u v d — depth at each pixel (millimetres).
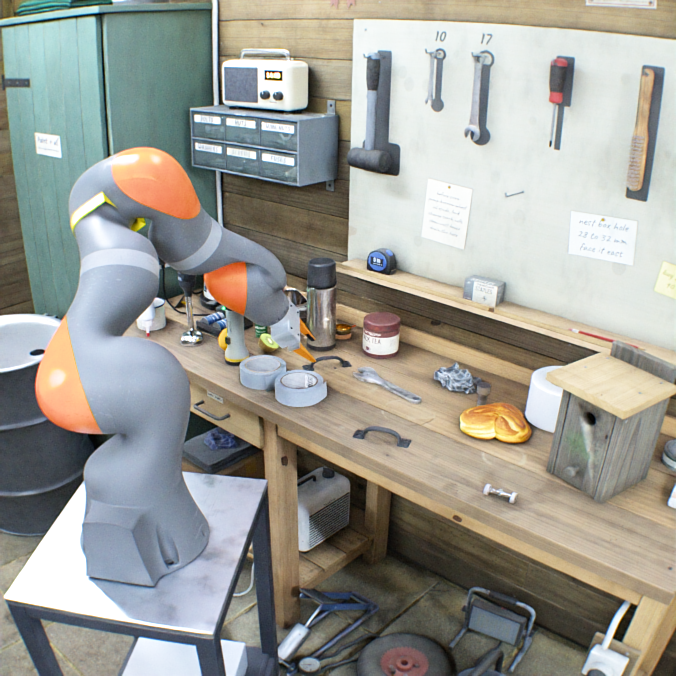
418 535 2275
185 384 1153
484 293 1688
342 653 1991
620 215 1456
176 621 1119
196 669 1568
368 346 1905
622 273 1500
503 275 1705
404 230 1854
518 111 1522
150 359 1109
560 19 1397
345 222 2012
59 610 1128
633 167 1351
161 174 1249
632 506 1327
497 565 2088
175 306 2219
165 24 1938
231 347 1843
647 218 1418
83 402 1073
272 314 1636
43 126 2165
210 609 1149
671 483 1392
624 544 1225
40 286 2561
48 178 2250
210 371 1827
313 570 2114
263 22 1939
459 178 1688
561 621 1992
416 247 1848
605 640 1233
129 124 1982
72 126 2043
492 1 1480
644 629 1200
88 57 1872
